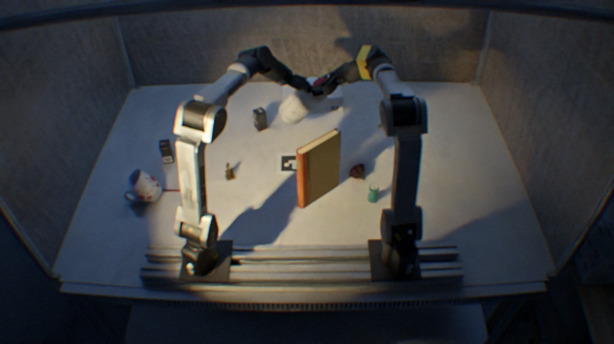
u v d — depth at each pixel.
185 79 1.798
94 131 1.483
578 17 0.599
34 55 1.089
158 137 1.582
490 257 1.199
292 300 1.128
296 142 1.549
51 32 1.168
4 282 1.414
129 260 1.210
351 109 1.675
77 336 1.867
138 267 1.194
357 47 1.697
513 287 1.129
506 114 1.522
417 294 1.131
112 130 1.618
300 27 1.639
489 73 1.667
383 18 1.608
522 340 1.516
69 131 1.307
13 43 0.985
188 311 1.734
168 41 1.672
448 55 1.711
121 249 1.237
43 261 1.107
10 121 0.995
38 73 1.116
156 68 1.758
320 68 1.765
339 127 1.602
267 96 1.741
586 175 1.013
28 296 1.562
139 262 1.206
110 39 1.584
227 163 1.392
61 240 1.245
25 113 1.062
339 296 1.134
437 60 1.729
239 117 1.652
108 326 1.430
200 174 0.971
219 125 0.952
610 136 0.903
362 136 1.566
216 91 0.973
